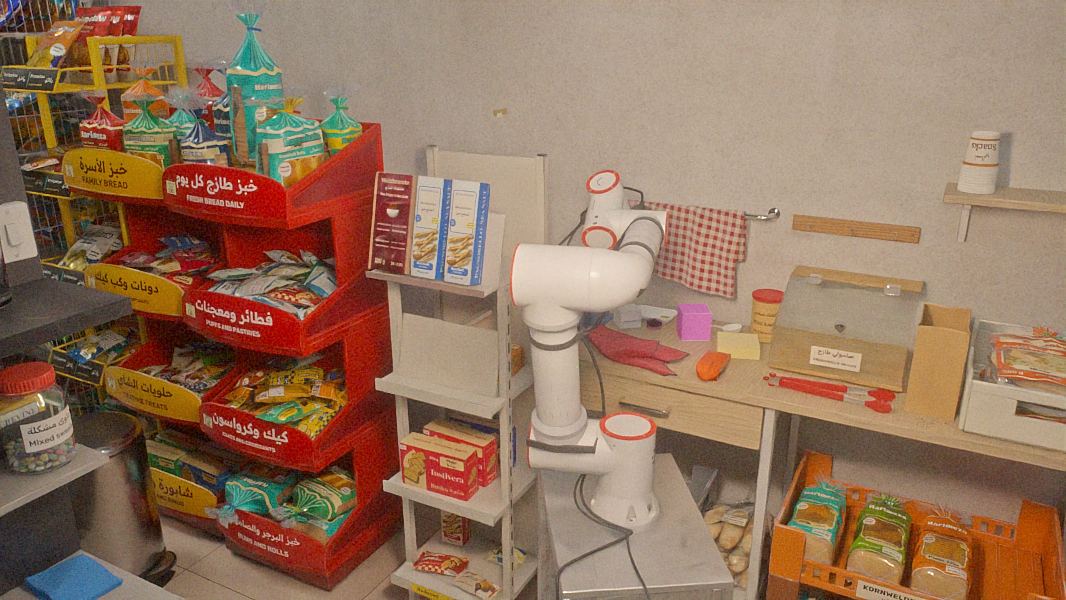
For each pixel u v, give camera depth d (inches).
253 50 83.45
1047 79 68.27
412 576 91.48
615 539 64.36
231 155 90.09
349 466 111.72
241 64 82.76
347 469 112.11
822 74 76.54
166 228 112.64
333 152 88.90
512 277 55.51
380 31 98.97
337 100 89.23
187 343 113.75
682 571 60.61
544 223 80.76
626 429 64.33
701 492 91.51
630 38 84.35
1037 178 70.75
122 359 115.29
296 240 103.52
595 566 61.20
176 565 103.36
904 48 72.65
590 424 65.35
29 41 106.98
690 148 84.79
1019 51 68.62
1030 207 66.18
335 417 93.21
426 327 82.83
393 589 98.79
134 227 108.10
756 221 83.76
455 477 83.69
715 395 73.04
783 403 70.14
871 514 77.92
